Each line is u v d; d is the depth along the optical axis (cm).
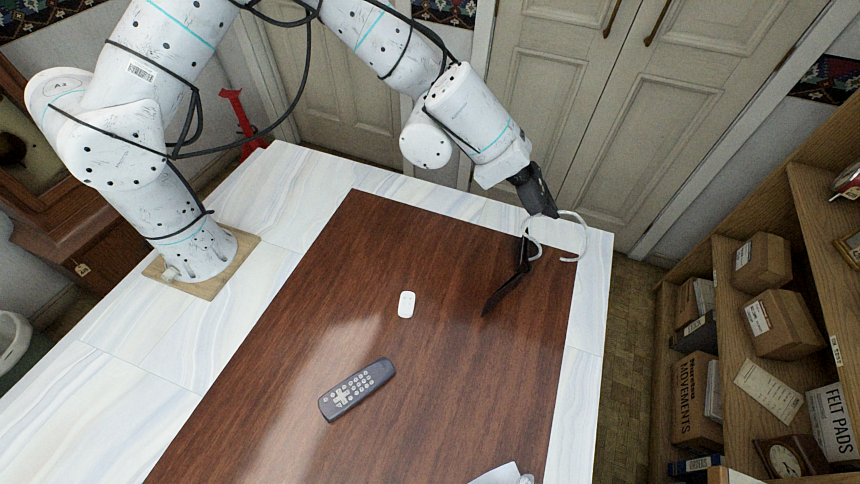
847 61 100.7
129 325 77.5
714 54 110.9
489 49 135.2
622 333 160.9
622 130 140.2
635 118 134.5
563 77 133.4
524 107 147.6
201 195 203.9
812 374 106.6
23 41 122.8
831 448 91.3
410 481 62.1
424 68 66.7
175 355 74.0
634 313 166.8
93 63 142.6
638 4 108.9
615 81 127.1
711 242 137.0
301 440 65.4
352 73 180.8
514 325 79.4
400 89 69.9
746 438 96.1
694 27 108.7
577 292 84.7
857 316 78.9
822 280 84.3
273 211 97.3
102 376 71.2
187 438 65.2
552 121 148.2
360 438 65.8
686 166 139.9
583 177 161.2
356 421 67.4
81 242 134.6
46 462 62.6
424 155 67.1
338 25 61.9
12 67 107.2
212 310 80.0
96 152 49.6
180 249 75.5
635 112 133.1
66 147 47.5
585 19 117.0
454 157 181.0
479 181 64.8
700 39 109.7
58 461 62.7
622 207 166.0
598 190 163.7
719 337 113.6
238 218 95.6
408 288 84.3
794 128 117.1
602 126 140.8
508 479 62.3
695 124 127.3
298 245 90.9
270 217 96.0
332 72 183.6
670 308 157.5
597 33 118.4
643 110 131.0
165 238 71.6
